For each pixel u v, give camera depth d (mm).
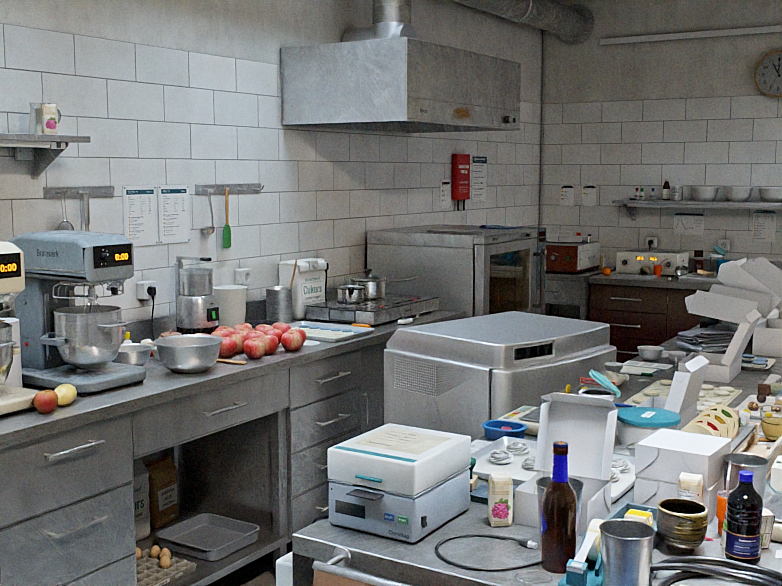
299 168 4756
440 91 4481
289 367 3639
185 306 3876
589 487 1990
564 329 3845
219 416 3365
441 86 4486
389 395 3928
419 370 3789
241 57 4347
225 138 4286
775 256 6444
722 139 6547
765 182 6429
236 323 4143
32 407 2816
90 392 2998
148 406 3033
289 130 4669
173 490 3920
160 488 3848
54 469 2775
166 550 3484
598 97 6977
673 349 3803
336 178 5028
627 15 6805
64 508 2814
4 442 2591
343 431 4031
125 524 3023
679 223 6758
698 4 6542
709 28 6520
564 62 7086
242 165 4395
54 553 2795
